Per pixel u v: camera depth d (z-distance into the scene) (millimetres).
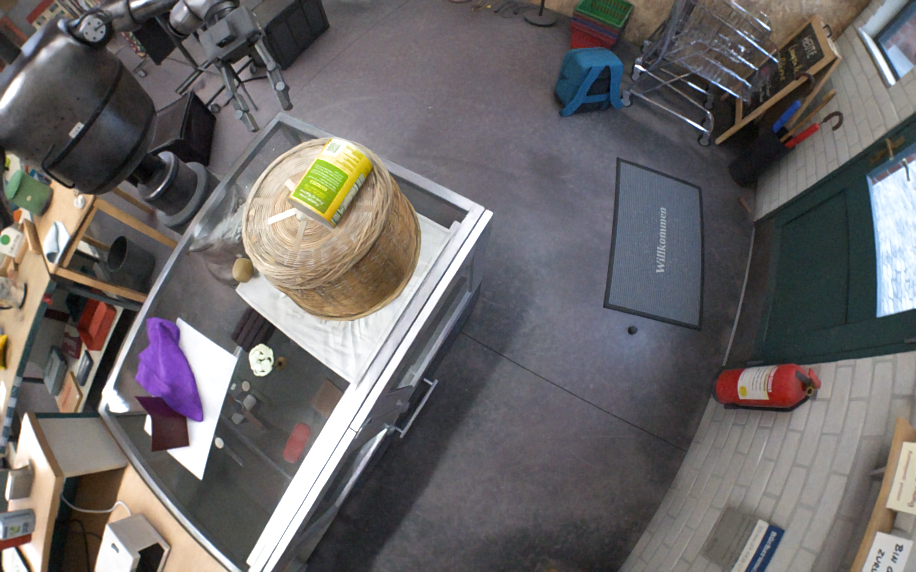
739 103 1663
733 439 1041
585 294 1533
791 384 761
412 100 1885
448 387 1416
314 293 452
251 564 442
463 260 628
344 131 1823
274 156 1787
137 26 448
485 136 1795
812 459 616
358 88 1932
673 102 1926
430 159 1750
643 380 1408
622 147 1786
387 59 2016
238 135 1856
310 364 1046
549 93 1905
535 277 1558
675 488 1196
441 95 1895
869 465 406
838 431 571
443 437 1351
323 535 1191
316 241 444
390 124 1829
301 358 1051
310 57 2065
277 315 584
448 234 629
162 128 1524
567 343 1468
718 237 1621
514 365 1443
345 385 1027
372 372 565
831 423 613
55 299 1169
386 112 1859
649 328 1480
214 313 1505
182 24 346
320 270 417
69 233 835
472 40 2070
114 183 645
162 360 520
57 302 1188
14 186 667
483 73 1956
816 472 572
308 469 509
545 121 1832
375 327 579
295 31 1902
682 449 1295
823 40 898
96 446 423
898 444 309
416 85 1926
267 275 425
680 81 2005
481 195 1684
